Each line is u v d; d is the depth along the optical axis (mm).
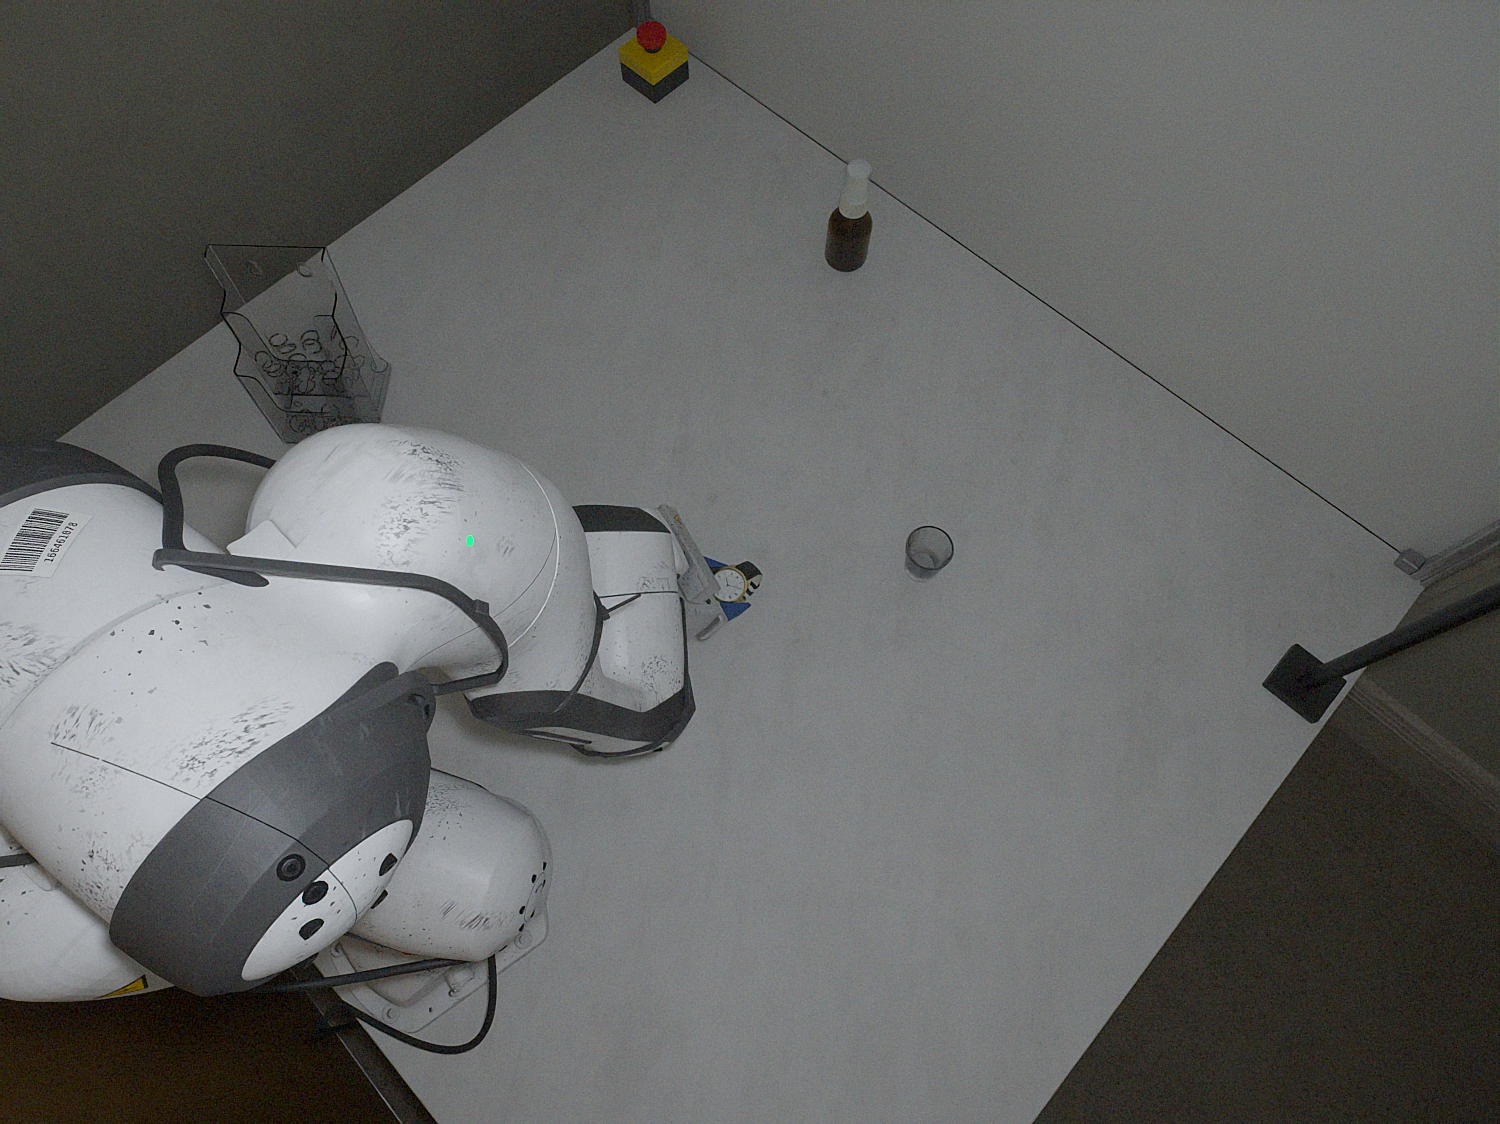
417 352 1184
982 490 1100
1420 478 977
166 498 354
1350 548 1066
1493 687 1381
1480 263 791
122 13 1254
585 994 898
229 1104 1116
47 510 324
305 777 298
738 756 983
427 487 369
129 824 285
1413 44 718
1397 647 851
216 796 286
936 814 958
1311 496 1091
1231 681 1008
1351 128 791
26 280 1398
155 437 1140
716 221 1259
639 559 680
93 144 1338
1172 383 1137
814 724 995
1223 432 1125
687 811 962
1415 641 831
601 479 1111
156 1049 1078
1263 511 1085
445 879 577
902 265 1227
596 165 1299
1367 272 867
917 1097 861
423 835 586
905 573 1061
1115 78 916
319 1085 1332
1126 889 928
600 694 558
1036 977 899
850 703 1004
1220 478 1102
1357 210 835
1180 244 993
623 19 1895
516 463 455
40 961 344
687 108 1338
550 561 446
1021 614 1040
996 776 972
